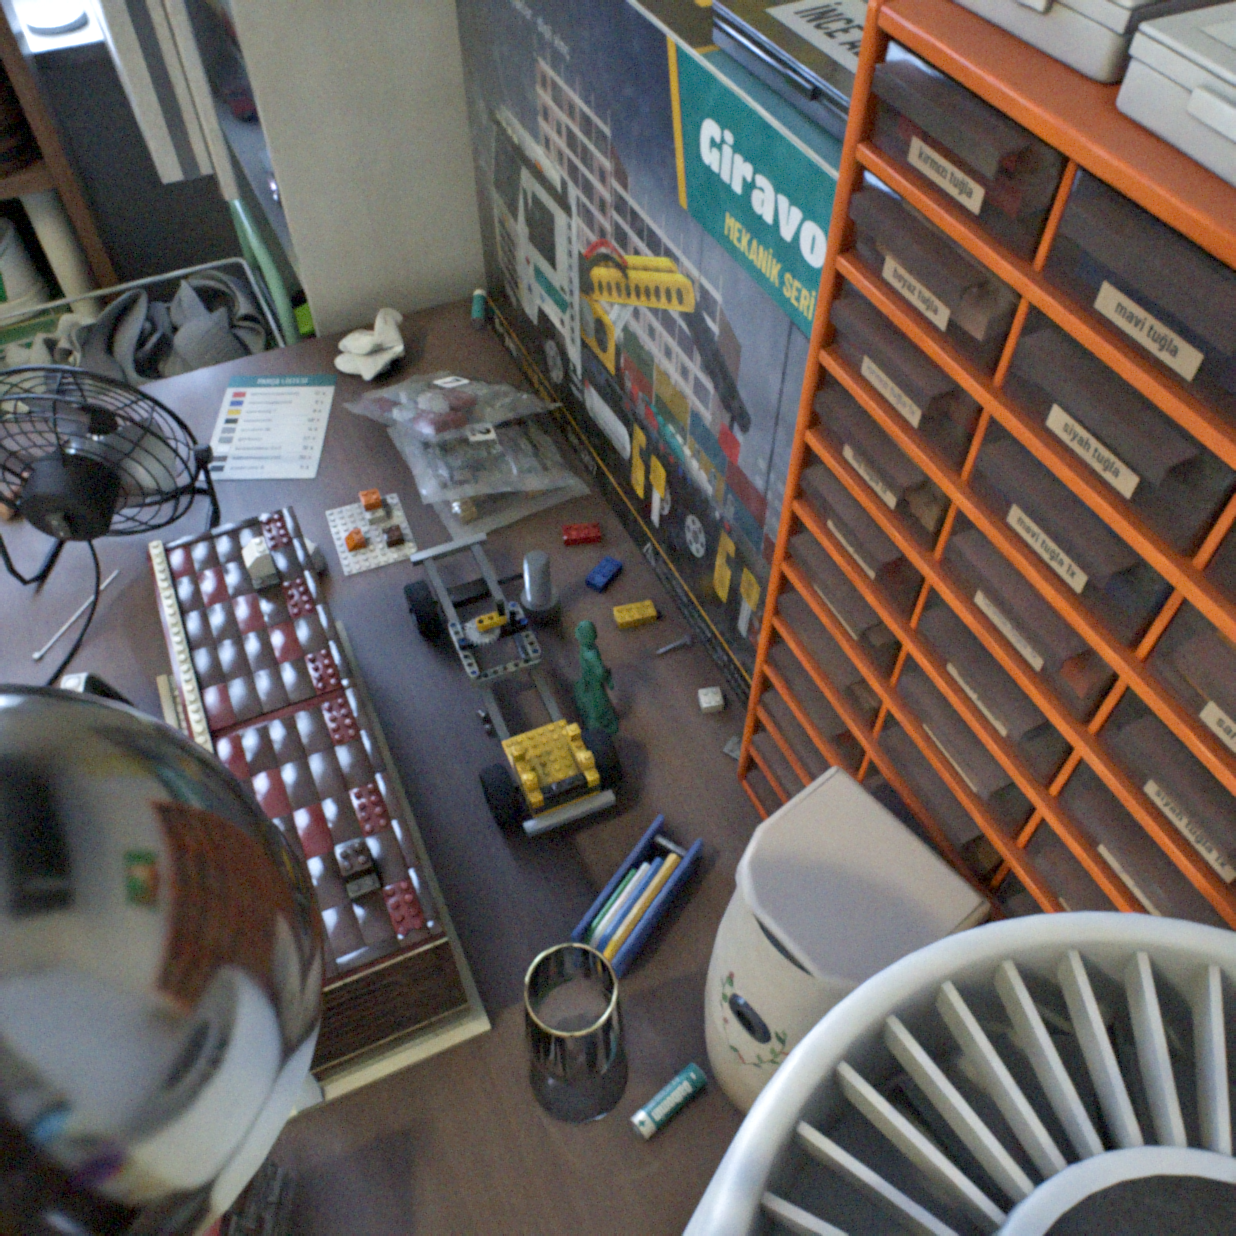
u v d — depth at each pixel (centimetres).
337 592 88.3
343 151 98.5
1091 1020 27.2
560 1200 60.2
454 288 114.2
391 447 99.4
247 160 126.3
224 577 70.0
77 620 86.3
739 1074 57.0
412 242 108.1
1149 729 38.4
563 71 71.2
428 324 111.3
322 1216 59.7
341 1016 57.2
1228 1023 29.5
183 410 102.6
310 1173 61.0
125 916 17.7
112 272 123.3
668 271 66.9
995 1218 24.4
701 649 84.7
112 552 91.0
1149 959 28.5
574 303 84.9
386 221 105.3
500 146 88.3
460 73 98.1
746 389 62.7
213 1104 18.9
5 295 126.5
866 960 45.2
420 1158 61.5
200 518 93.6
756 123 52.1
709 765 78.0
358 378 105.7
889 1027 27.2
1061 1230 23.9
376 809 59.1
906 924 46.2
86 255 125.0
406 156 101.5
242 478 96.6
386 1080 64.2
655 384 75.2
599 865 73.0
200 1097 18.6
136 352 115.3
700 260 62.4
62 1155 16.8
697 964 68.7
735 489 68.9
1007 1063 31.3
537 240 87.8
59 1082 16.6
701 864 73.1
